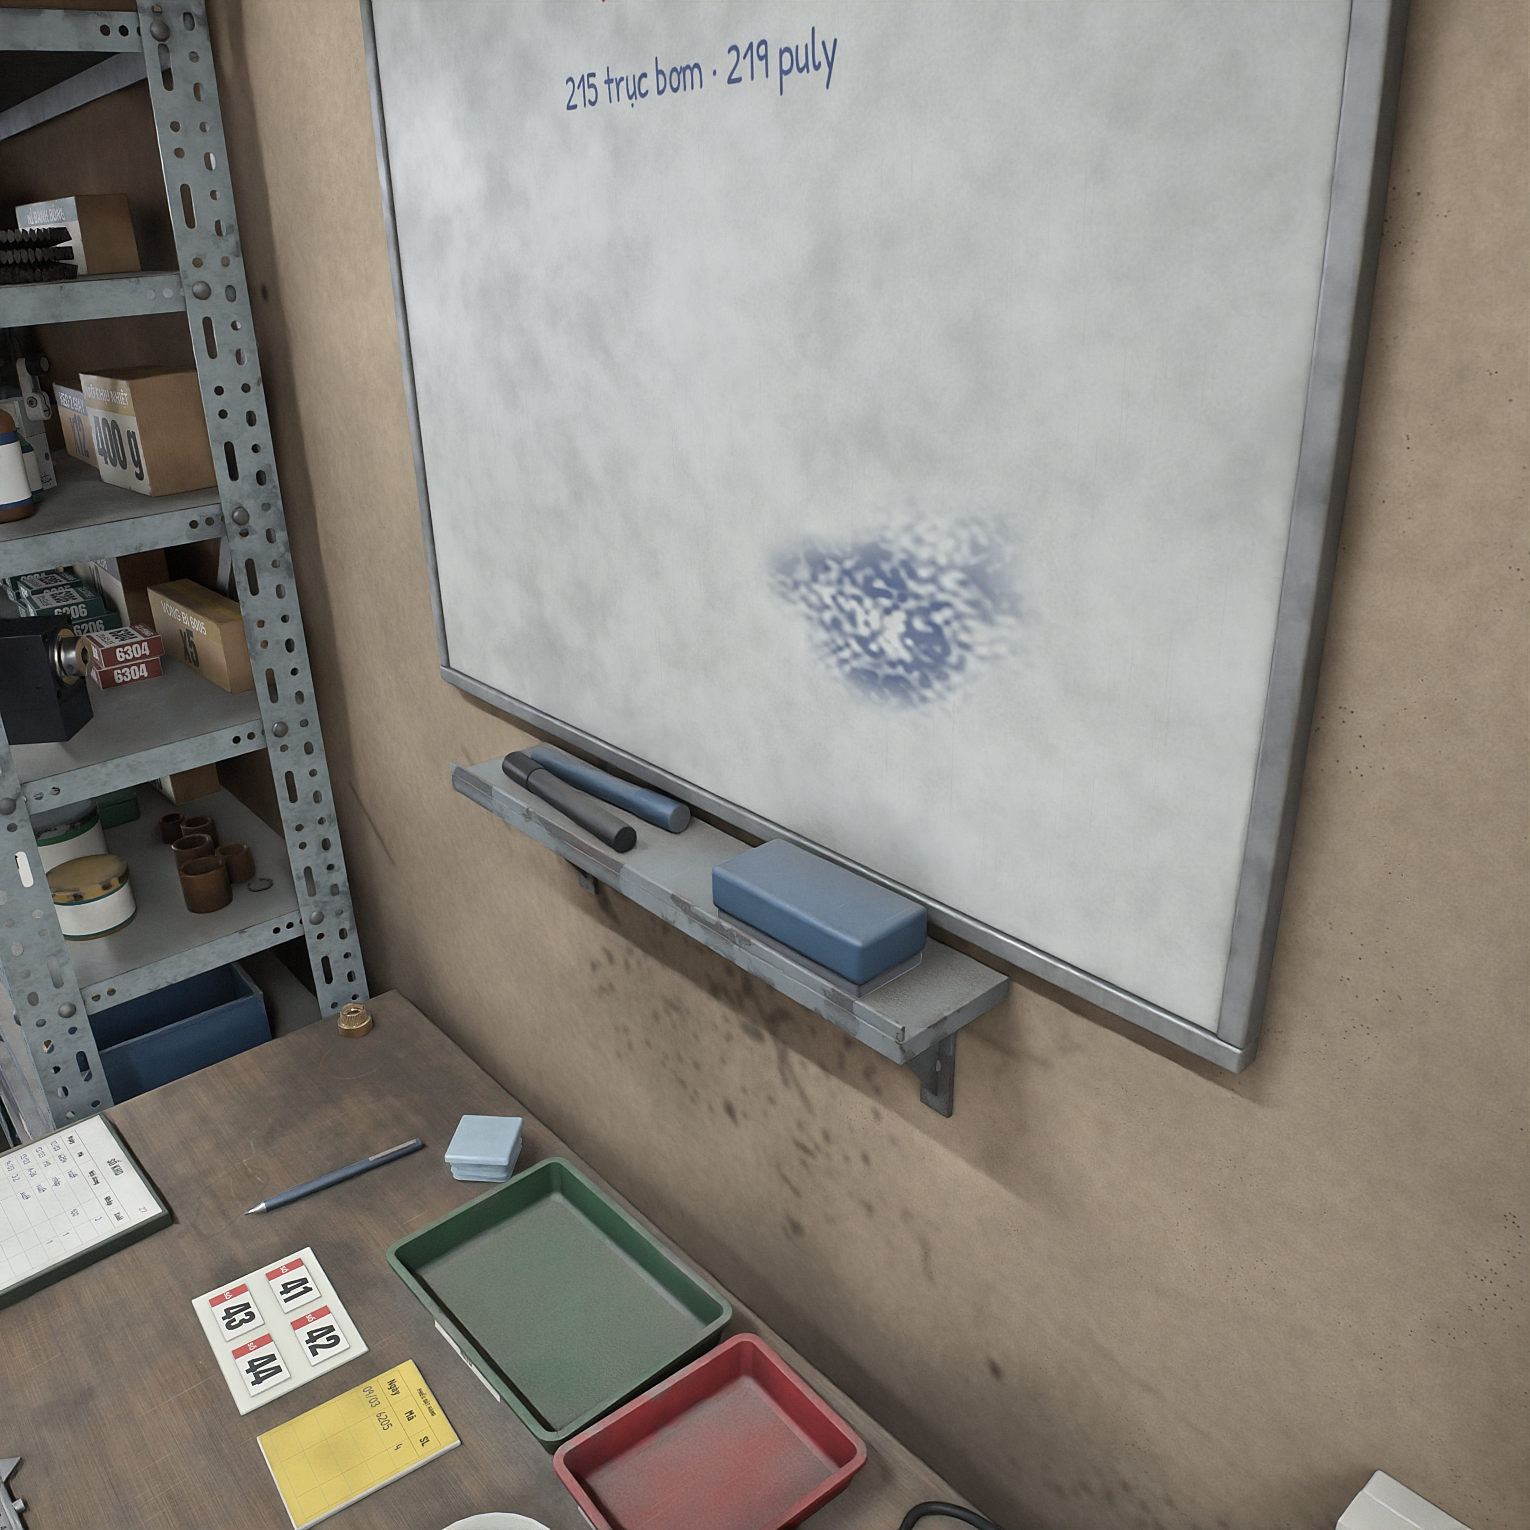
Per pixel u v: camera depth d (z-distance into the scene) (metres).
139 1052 1.179
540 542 0.767
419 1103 1.030
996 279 0.461
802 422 0.562
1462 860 0.401
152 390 1.012
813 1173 0.756
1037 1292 0.627
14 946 1.107
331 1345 0.797
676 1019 0.831
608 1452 0.714
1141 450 0.436
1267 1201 0.500
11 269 0.917
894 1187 0.696
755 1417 0.744
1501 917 0.396
